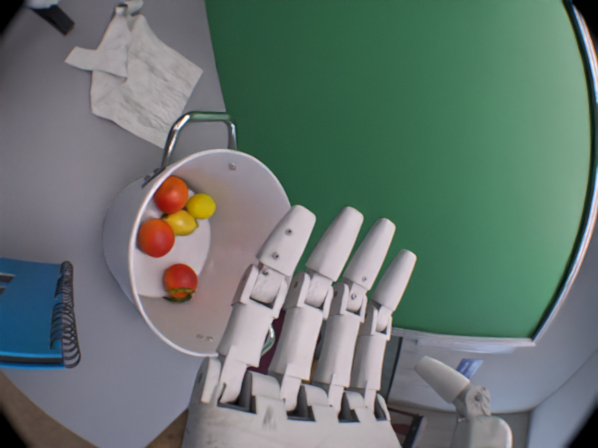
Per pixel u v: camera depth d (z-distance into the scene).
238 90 0.518
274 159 0.563
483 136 0.287
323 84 0.407
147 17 0.294
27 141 0.158
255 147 0.577
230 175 0.380
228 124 0.275
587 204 0.164
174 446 0.912
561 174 0.200
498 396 0.869
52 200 0.227
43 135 0.188
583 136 0.131
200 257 0.532
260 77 0.469
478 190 0.334
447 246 0.418
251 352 0.059
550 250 0.259
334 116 0.431
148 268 0.411
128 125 0.344
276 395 0.054
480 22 0.177
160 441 0.835
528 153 0.239
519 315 0.348
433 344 1.016
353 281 0.091
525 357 0.668
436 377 0.067
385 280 0.099
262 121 0.528
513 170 0.273
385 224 0.096
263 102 0.500
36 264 0.185
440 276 0.454
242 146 0.599
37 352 0.054
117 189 0.349
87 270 0.293
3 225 0.129
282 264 0.074
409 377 1.281
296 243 0.076
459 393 0.055
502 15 0.137
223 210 0.495
